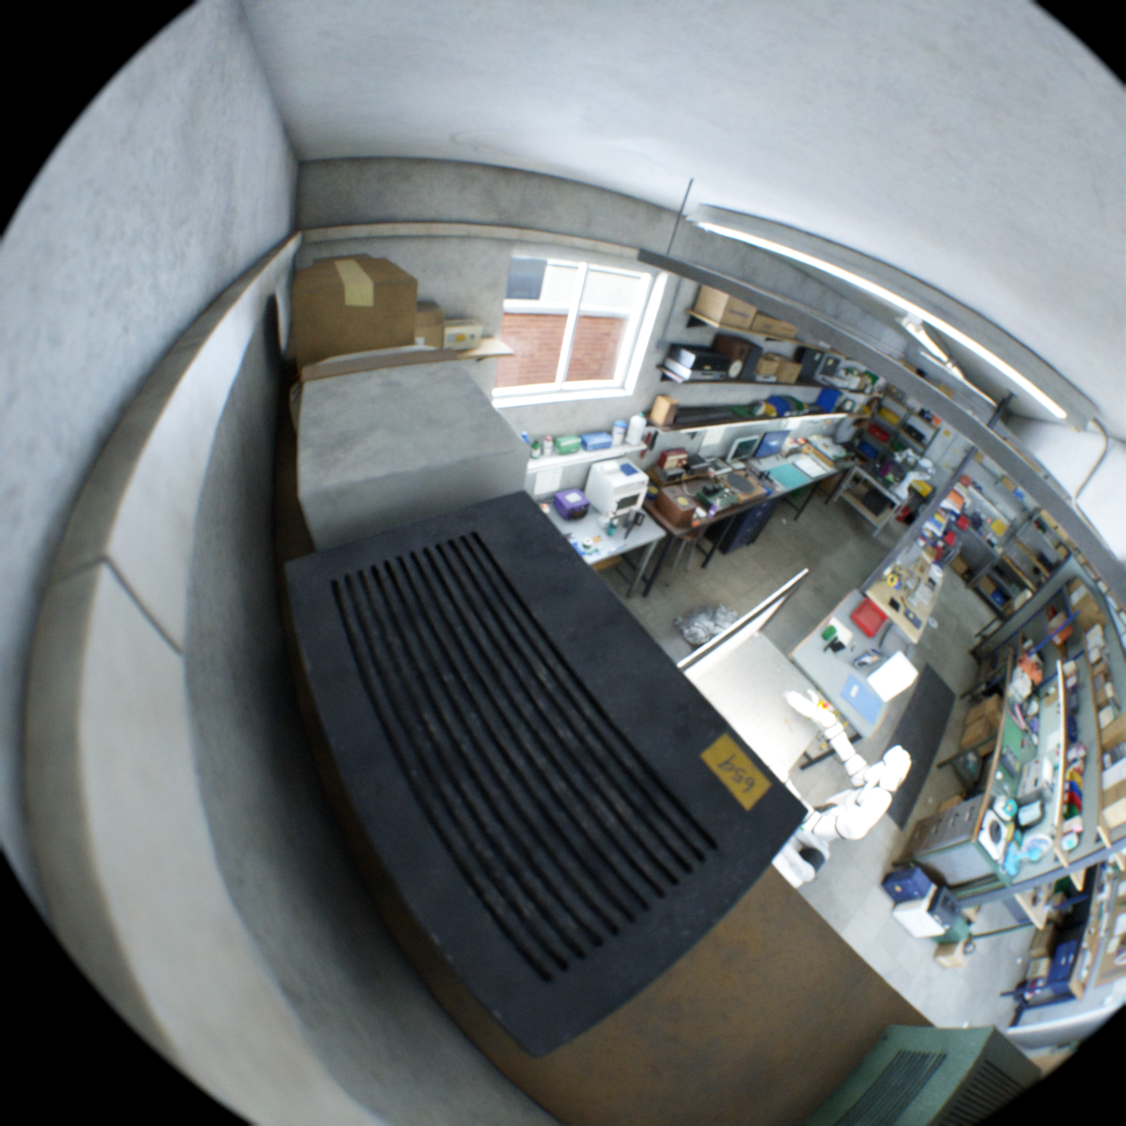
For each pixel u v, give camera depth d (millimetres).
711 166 597
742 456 3907
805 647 2449
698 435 3454
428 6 94
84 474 53
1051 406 585
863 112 175
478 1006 143
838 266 894
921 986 1139
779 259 2410
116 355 67
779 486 3883
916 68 79
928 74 77
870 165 282
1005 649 3463
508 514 285
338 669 170
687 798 172
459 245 1319
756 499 3559
